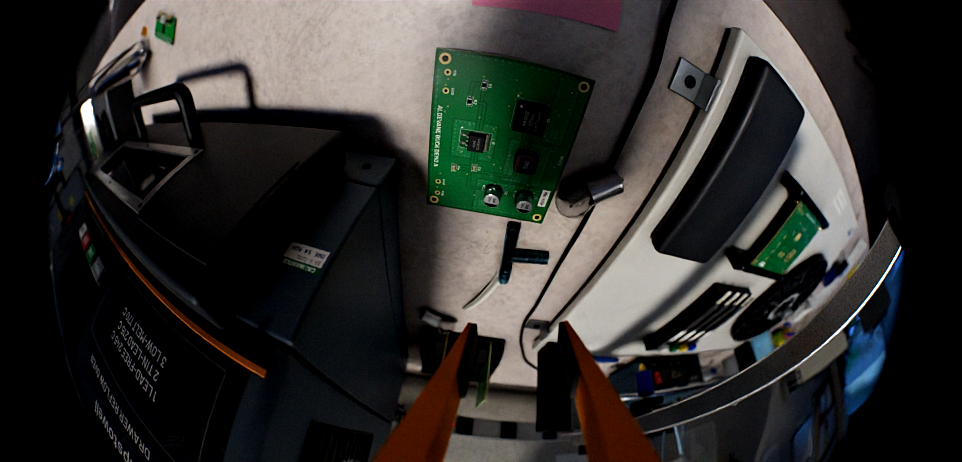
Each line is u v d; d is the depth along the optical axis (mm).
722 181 110
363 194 125
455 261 238
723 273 187
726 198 116
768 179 99
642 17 92
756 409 459
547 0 97
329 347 98
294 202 95
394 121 154
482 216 199
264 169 89
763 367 69
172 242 52
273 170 89
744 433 398
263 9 95
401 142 164
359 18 109
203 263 52
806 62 52
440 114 132
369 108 148
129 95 97
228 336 60
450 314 309
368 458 170
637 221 170
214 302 53
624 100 126
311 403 79
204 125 113
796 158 93
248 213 71
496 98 124
